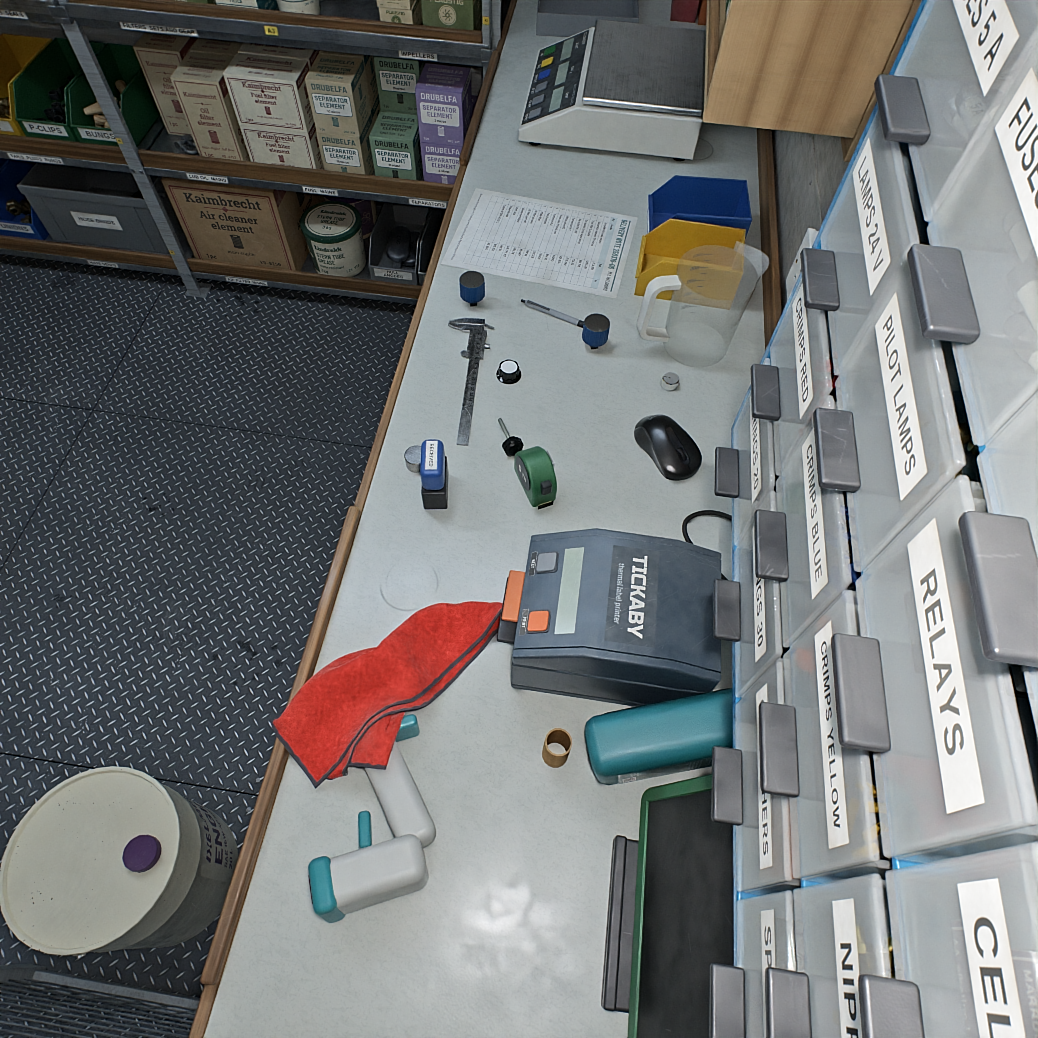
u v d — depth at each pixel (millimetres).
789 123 857
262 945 702
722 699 720
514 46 1561
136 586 1851
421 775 786
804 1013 296
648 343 1121
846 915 278
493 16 1537
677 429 992
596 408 1052
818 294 380
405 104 1903
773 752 350
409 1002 681
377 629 871
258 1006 677
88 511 1961
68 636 1779
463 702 827
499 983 690
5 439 2078
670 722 716
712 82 831
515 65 1522
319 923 712
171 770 1623
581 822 765
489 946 705
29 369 2213
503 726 814
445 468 945
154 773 1619
